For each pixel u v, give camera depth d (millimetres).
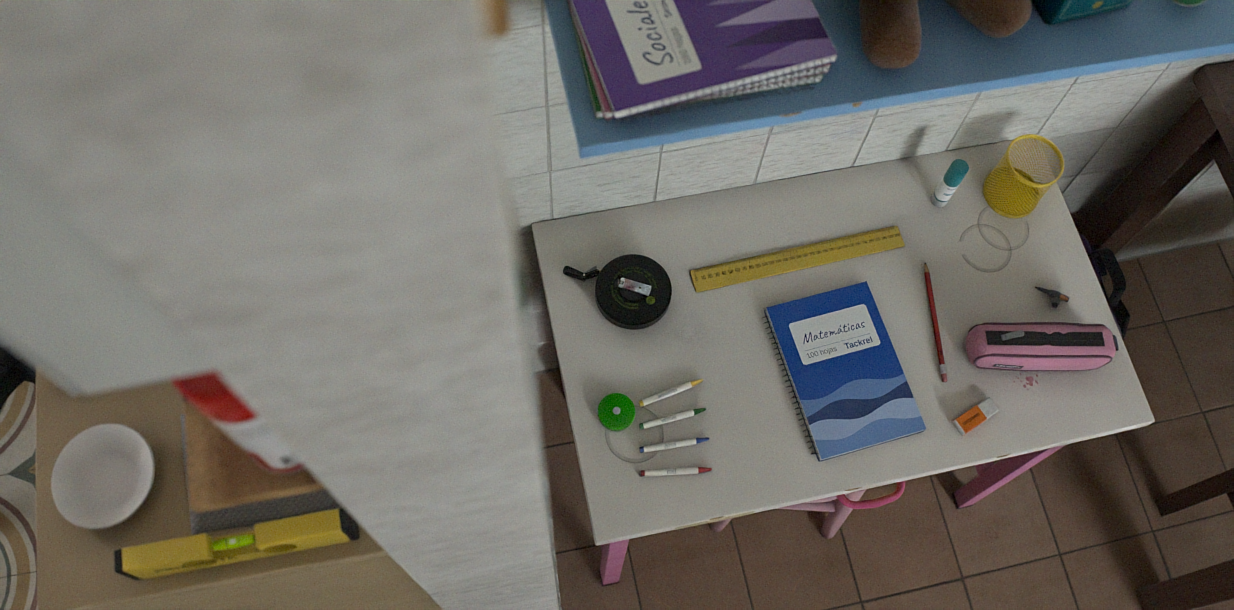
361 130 311
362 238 371
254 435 680
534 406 590
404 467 645
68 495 1019
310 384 488
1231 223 2083
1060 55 987
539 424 627
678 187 1466
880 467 1336
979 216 1482
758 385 1380
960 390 1378
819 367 1380
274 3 254
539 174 1358
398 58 283
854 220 1478
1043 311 1423
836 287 1436
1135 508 1936
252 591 1074
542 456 693
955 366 1391
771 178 1498
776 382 1382
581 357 1395
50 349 477
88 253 407
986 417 1351
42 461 1048
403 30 273
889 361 1384
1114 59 986
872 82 972
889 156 1508
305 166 322
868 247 1458
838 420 1352
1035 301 1429
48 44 248
